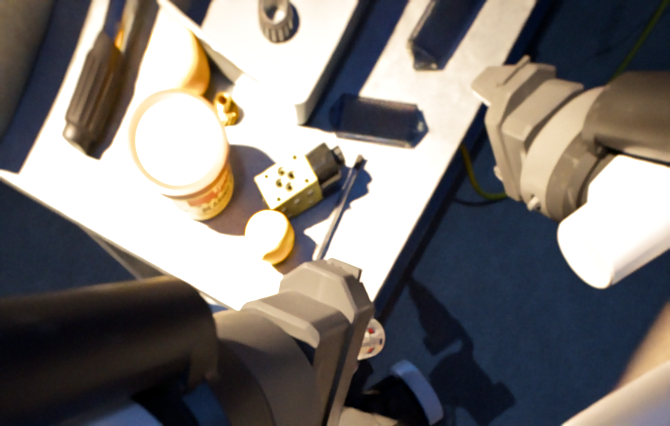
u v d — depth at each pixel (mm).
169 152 554
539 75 467
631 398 110
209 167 552
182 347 153
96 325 128
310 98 600
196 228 627
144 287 150
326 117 632
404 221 618
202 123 556
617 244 363
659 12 1440
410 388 1207
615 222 362
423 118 627
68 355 120
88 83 610
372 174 624
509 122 476
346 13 587
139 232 630
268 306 243
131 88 644
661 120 339
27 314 118
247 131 635
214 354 169
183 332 153
